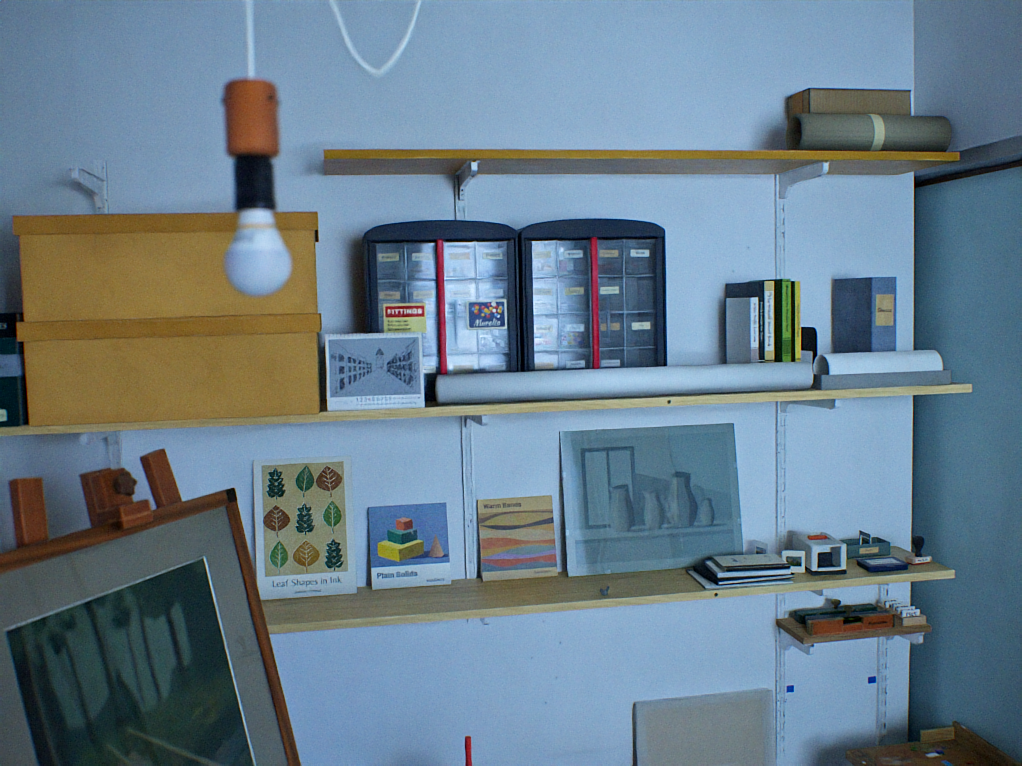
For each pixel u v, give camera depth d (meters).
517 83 2.211
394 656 2.261
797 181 2.232
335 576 2.159
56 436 2.096
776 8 2.303
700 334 2.331
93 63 2.052
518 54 2.206
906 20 2.363
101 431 1.826
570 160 2.019
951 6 2.220
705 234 2.314
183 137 2.095
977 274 2.279
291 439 2.183
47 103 2.042
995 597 2.257
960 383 2.151
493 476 2.270
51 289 1.757
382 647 2.255
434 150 1.943
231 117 0.869
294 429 2.183
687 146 2.291
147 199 2.092
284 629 1.963
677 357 2.325
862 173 2.335
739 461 2.373
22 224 1.733
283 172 2.137
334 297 2.176
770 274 2.350
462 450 2.242
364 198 2.171
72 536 1.350
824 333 2.386
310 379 1.851
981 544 2.302
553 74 2.223
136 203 2.089
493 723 2.315
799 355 2.183
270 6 2.106
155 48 2.071
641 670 2.370
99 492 1.419
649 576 2.241
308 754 2.243
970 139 2.178
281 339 1.836
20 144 2.039
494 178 2.218
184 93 2.089
